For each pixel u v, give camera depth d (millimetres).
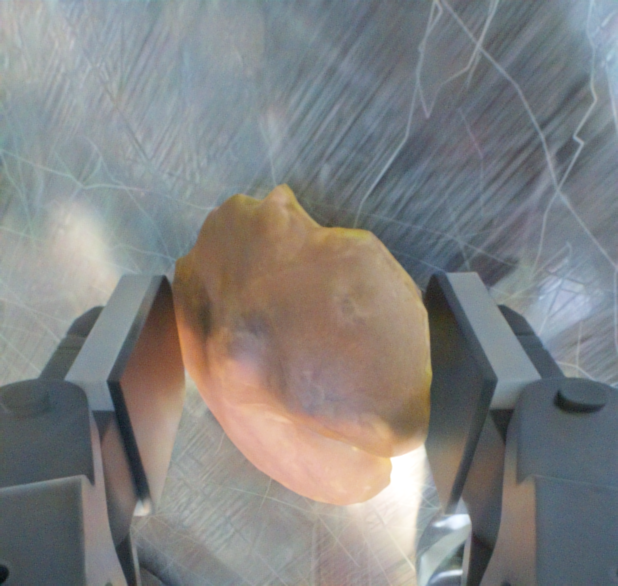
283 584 165
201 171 94
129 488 72
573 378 61
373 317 66
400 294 66
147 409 76
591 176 94
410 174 93
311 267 67
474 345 69
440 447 82
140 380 72
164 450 86
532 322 110
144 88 87
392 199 96
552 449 52
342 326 67
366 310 66
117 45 84
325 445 91
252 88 87
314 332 69
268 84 86
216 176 94
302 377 74
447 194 95
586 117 89
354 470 93
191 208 97
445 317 80
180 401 98
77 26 83
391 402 72
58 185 96
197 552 156
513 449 55
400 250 101
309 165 93
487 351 68
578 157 92
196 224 99
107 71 86
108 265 104
